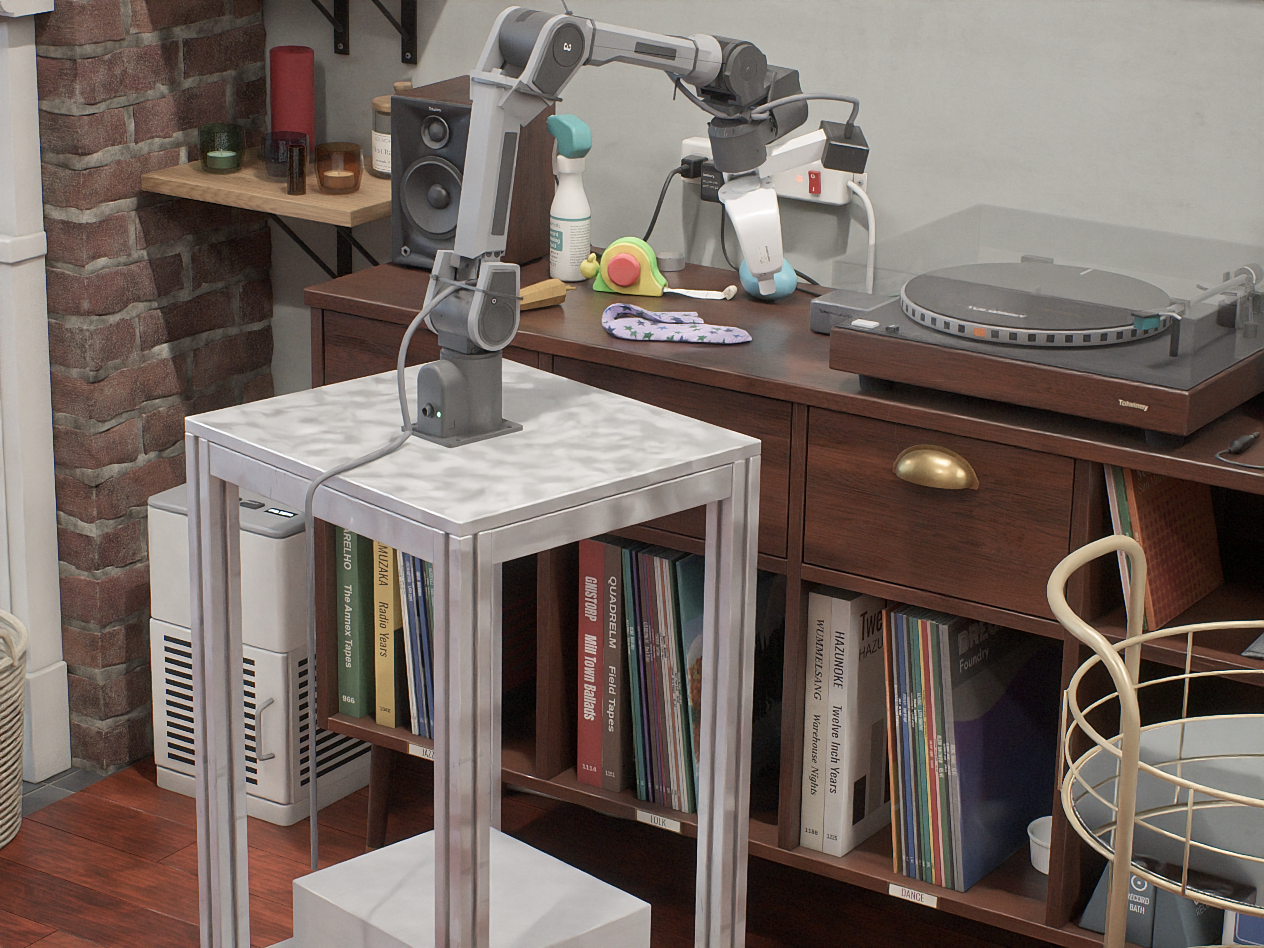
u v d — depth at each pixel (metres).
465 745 2.862
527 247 3.733
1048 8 3.455
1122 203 3.464
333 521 2.939
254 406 3.135
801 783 3.417
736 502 3.049
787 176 3.670
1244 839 2.303
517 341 3.453
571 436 3.053
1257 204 3.372
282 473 2.987
